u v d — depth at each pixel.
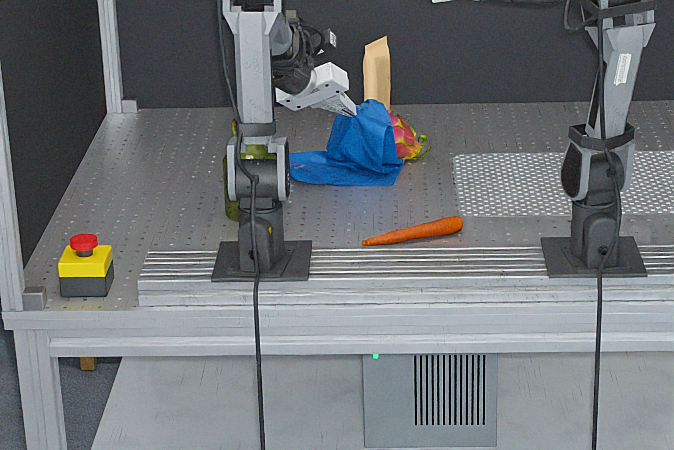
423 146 2.872
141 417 2.944
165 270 2.280
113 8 3.020
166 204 2.636
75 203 2.651
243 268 2.243
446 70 3.076
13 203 2.216
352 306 2.245
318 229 2.516
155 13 3.050
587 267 2.223
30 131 2.450
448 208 2.585
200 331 2.273
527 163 2.770
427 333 2.263
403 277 2.235
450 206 2.593
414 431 2.802
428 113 3.049
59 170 2.657
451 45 3.057
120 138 2.959
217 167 2.797
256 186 2.221
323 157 2.800
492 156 2.808
